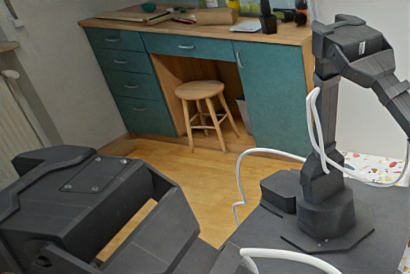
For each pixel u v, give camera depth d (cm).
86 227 26.3
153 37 260.0
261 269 82.7
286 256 33.7
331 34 61.2
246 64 253.2
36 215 25.6
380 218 95.6
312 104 67.9
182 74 299.3
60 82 264.8
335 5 103.8
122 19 267.3
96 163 30.4
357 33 62.9
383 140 123.1
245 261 35.2
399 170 120.7
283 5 290.0
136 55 271.8
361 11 102.9
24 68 243.9
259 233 91.4
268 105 266.5
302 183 83.4
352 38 61.4
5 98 239.3
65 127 272.7
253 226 93.3
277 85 255.9
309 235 89.5
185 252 30.8
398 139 121.5
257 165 291.4
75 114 277.6
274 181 98.0
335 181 88.0
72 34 267.0
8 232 24.6
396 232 91.7
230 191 266.2
